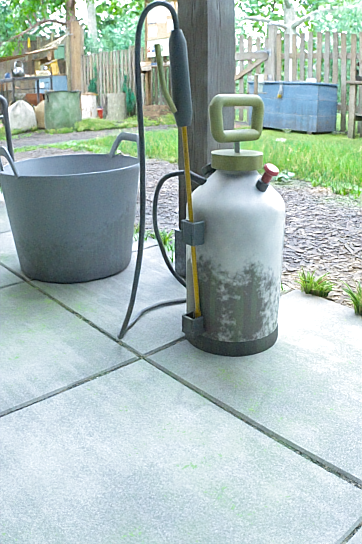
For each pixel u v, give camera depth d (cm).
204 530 51.6
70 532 50.8
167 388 79.3
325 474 59.4
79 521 52.5
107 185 114.4
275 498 56.0
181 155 116.6
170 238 157.9
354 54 493.5
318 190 230.7
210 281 85.4
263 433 68.7
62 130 553.6
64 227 114.6
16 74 621.9
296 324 100.2
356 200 211.1
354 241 155.2
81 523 52.2
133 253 143.6
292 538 49.7
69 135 530.0
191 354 89.5
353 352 88.7
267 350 90.5
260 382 80.5
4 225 175.1
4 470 60.0
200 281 86.8
